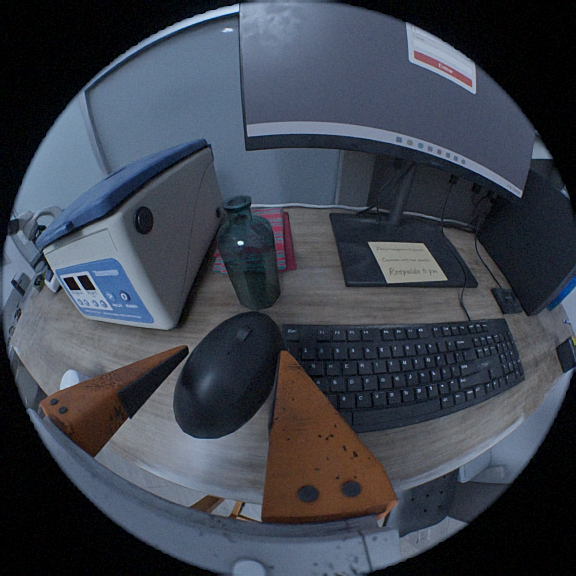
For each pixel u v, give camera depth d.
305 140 0.213
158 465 0.130
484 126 0.130
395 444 0.152
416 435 0.154
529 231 0.200
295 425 0.053
